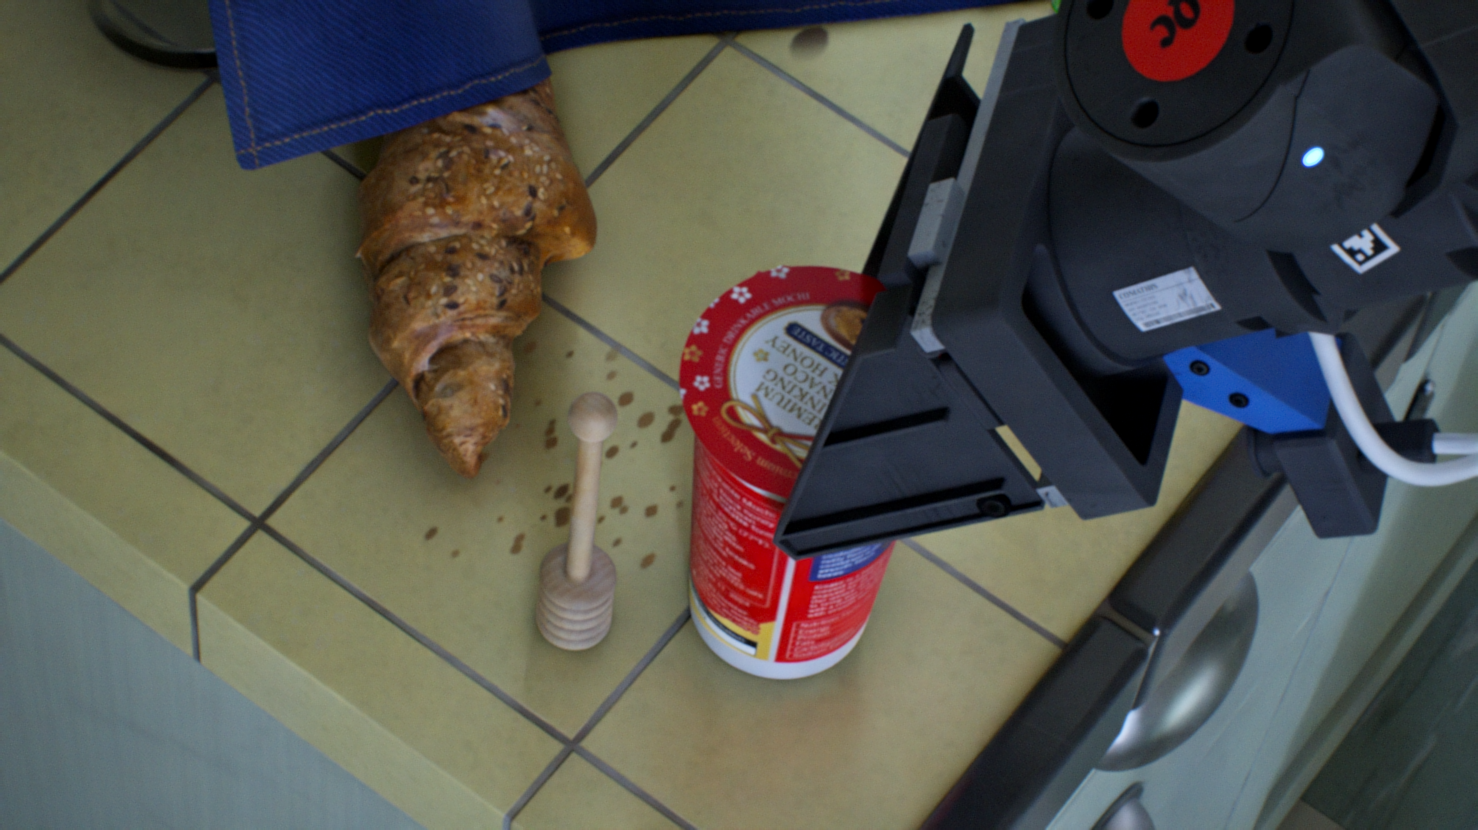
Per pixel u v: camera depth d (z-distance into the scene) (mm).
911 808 1020
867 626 1048
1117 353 880
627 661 1036
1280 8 759
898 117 1141
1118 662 1044
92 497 1048
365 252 1068
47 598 1109
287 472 1058
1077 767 1049
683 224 1113
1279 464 923
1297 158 772
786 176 1126
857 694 1036
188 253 1093
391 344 1052
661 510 1062
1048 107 881
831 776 1023
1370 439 865
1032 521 1070
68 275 1086
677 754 1022
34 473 1051
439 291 1047
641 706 1029
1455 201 813
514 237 1064
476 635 1036
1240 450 1084
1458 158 777
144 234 1096
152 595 1055
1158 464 888
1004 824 1016
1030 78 893
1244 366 897
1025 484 905
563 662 1034
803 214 1119
